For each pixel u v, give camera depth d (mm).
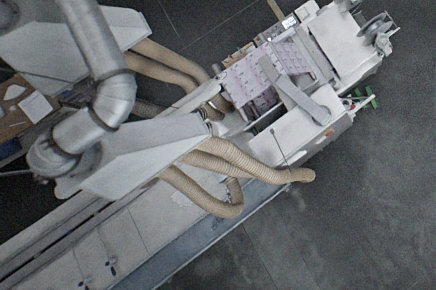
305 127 3355
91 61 1597
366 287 4640
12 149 4812
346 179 4961
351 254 4733
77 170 1688
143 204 3981
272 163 3272
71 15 1646
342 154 5040
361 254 4736
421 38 5483
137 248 3870
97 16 1684
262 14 5532
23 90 4313
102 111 1543
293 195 4899
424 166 5022
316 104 3291
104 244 3876
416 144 5093
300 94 3315
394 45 5447
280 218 4825
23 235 3902
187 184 2853
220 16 5512
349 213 4856
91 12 1675
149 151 2046
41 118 4254
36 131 4449
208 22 5485
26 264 3854
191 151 2727
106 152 1773
